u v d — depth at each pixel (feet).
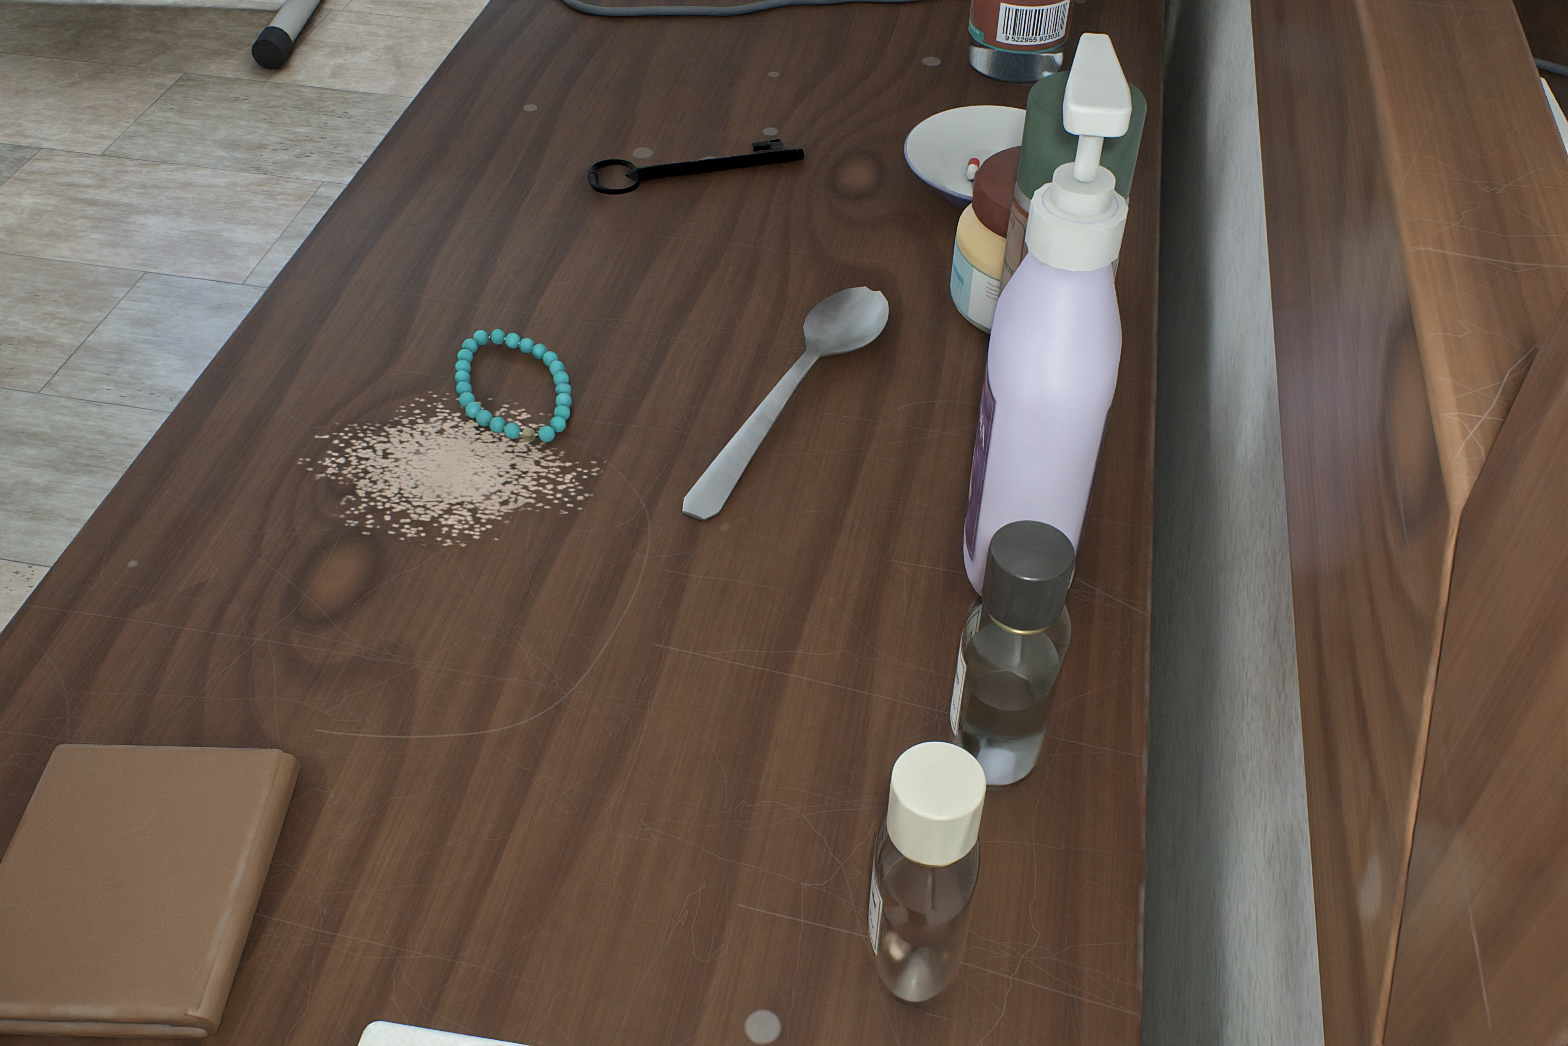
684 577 2.083
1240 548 1.982
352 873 1.733
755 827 1.783
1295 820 1.462
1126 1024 1.604
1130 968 1.652
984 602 1.668
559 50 3.229
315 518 2.164
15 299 7.154
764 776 1.837
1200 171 3.083
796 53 3.227
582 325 2.508
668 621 2.023
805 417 2.337
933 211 2.772
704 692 1.933
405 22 9.316
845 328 2.497
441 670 1.957
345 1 9.525
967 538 2.047
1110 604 2.051
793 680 1.949
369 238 2.694
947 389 2.390
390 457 2.262
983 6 3.045
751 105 3.059
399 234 2.704
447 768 1.843
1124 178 1.989
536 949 1.664
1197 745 2.093
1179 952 1.996
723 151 2.925
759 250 2.675
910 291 2.586
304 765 1.844
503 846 1.761
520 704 1.917
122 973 1.577
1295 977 1.375
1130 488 2.223
